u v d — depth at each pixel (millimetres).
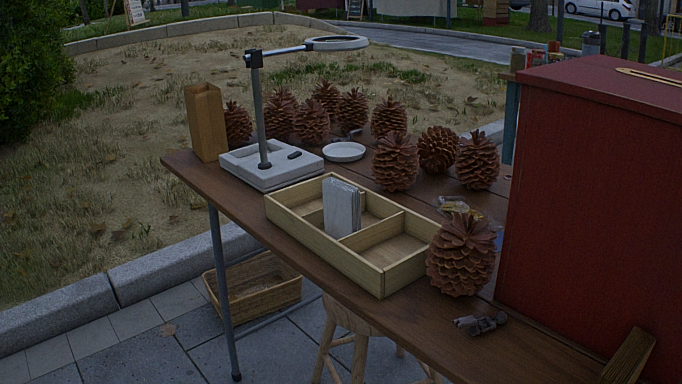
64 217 2143
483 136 846
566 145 438
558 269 489
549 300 511
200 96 1005
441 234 570
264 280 1918
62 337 1576
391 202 749
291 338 1610
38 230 2027
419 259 619
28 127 2923
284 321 1694
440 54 6240
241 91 3748
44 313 1533
